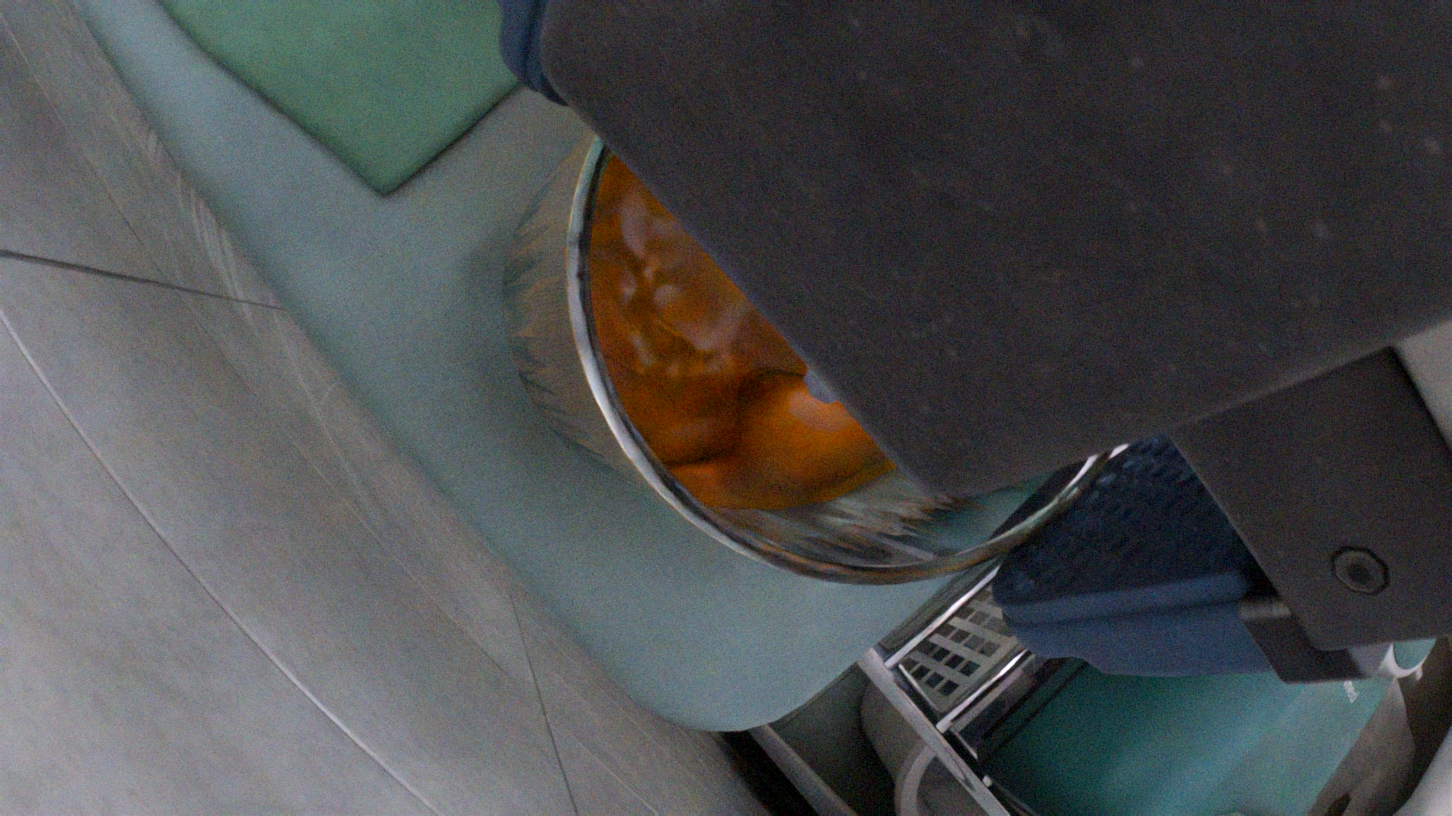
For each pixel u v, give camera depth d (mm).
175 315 306
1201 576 74
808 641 218
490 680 350
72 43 429
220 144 170
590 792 340
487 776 249
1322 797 654
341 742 179
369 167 178
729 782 794
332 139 175
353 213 180
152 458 196
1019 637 107
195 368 287
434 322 187
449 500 196
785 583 215
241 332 404
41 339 171
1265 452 51
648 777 475
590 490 200
